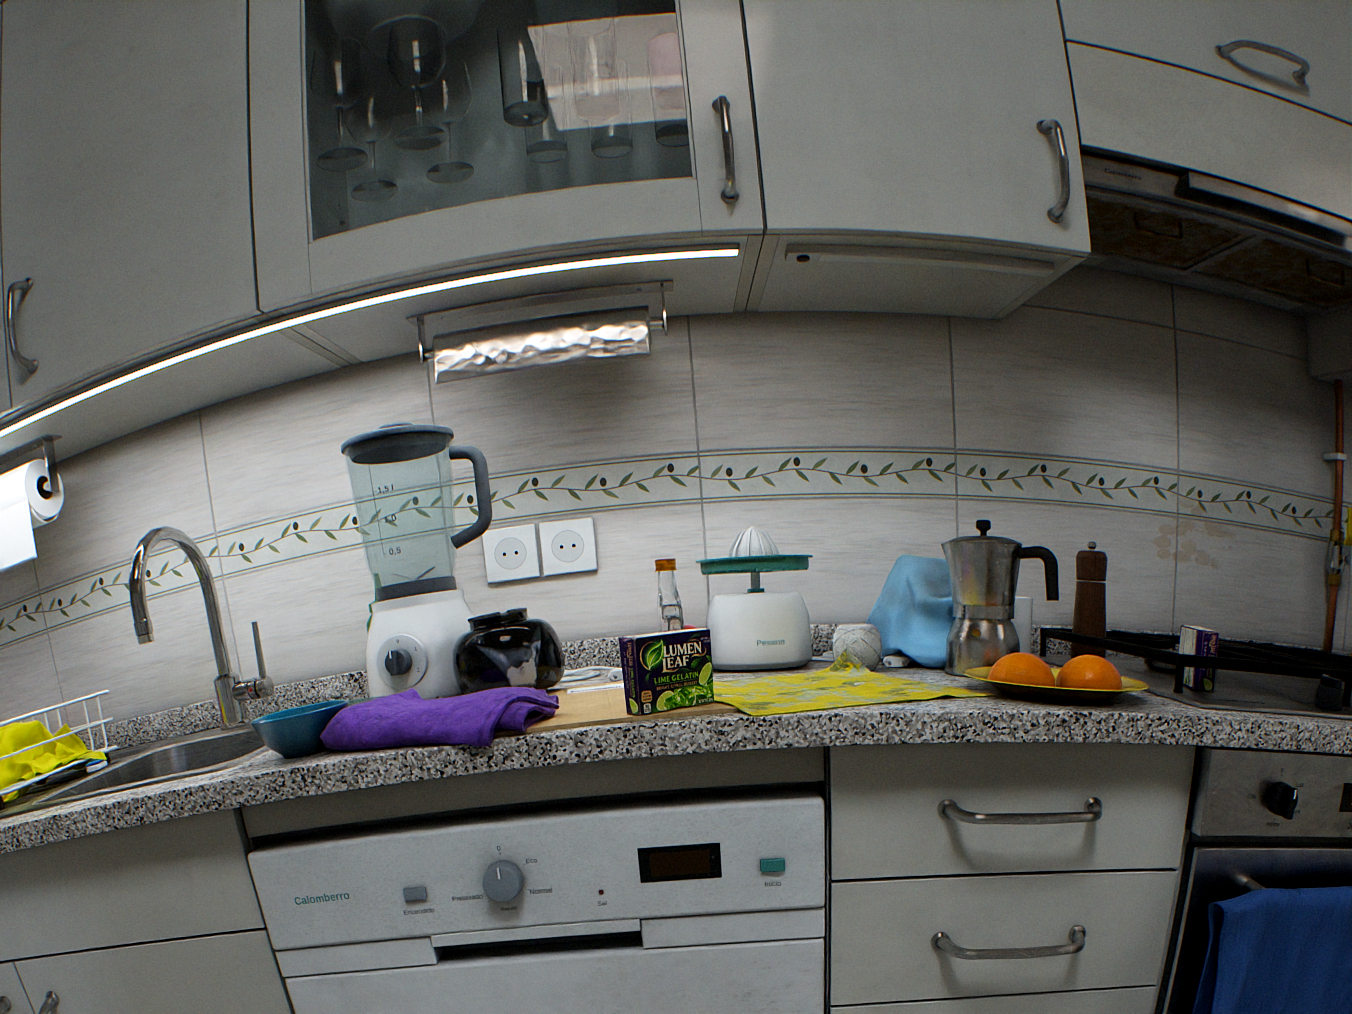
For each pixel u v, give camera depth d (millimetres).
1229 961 753
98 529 1083
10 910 820
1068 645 1192
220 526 1104
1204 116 538
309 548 1133
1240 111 523
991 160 616
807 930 834
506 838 782
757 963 852
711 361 1009
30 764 974
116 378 751
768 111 600
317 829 833
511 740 708
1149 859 796
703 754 763
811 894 811
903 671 987
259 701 1237
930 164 626
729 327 981
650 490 1108
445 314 850
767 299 915
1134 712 690
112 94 506
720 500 1116
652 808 773
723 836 782
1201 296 891
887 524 1128
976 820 741
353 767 716
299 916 820
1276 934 747
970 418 1038
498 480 1096
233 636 1197
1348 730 676
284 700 1238
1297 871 774
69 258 625
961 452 1066
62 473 1025
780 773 772
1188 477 1052
